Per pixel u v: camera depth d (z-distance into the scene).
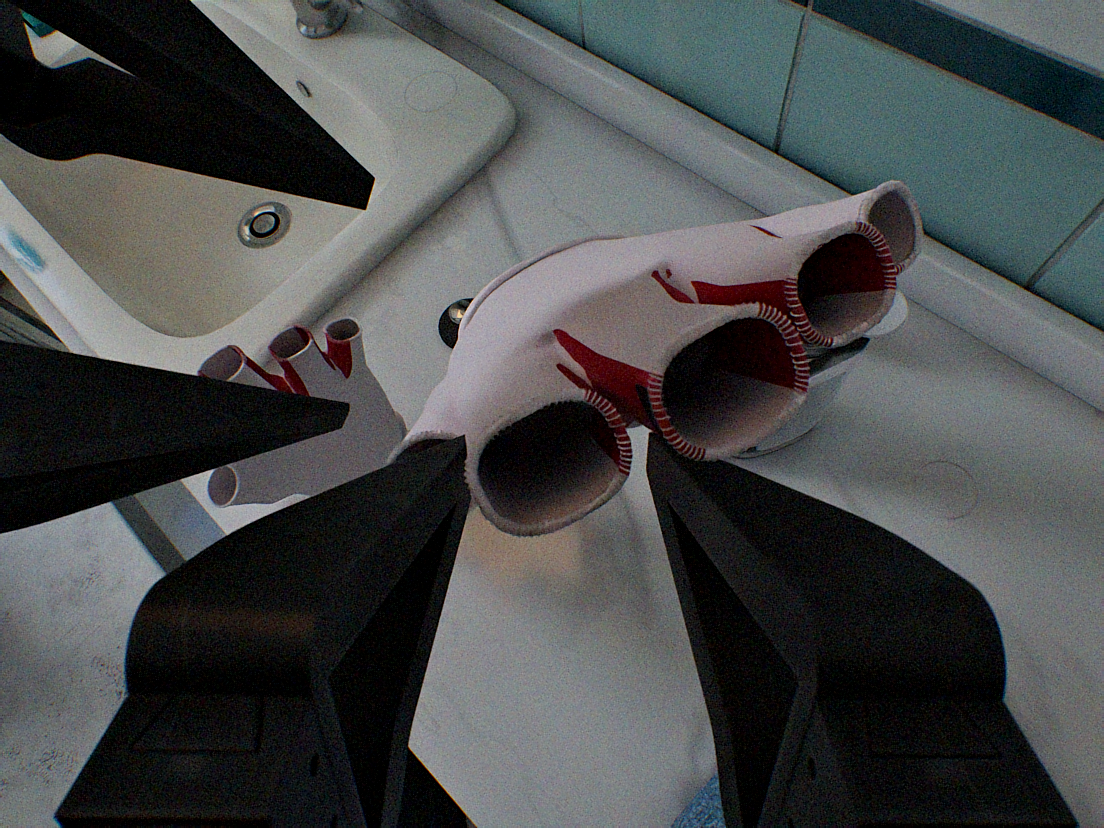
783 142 0.522
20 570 0.518
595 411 0.129
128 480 0.117
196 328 0.734
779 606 0.078
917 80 0.408
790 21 0.439
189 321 0.739
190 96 0.129
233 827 0.061
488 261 0.582
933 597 0.072
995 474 0.460
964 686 0.069
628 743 0.426
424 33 0.703
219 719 0.068
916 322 0.509
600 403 0.105
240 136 0.137
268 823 0.061
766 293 0.122
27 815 0.449
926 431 0.477
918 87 0.411
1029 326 0.454
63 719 0.470
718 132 0.540
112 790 0.062
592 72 0.584
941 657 0.069
